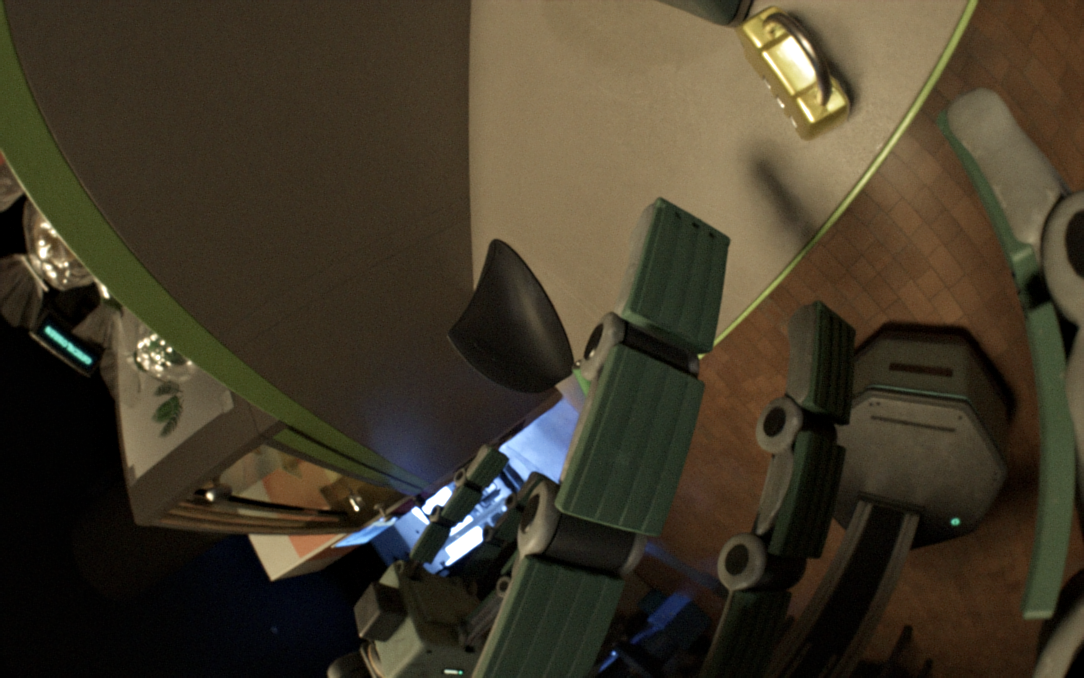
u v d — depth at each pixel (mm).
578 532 54
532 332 257
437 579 237
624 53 104
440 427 638
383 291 275
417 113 178
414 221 244
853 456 514
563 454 3129
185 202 111
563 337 257
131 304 110
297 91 120
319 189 170
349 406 362
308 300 222
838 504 583
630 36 97
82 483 1173
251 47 88
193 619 1598
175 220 111
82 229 66
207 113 93
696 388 60
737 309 129
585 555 53
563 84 134
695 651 3299
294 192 159
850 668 232
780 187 90
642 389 58
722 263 70
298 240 183
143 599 1151
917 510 381
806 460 62
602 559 54
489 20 139
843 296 630
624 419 57
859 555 408
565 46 120
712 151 102
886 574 333
